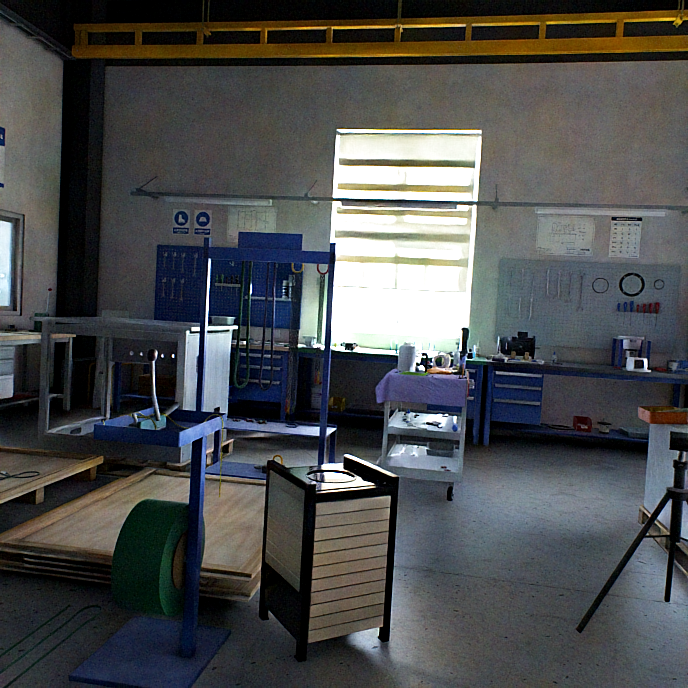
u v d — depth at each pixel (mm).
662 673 2474
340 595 2455
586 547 3796
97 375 7195
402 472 4546
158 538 2205
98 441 4812
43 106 7425
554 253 7113
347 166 7536
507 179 7175
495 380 6553
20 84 7043
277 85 7594
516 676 2384
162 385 7463
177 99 7817
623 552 3753
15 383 7254
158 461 4721
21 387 7355
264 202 7174
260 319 7708
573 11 6995
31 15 7154
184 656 2343
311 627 2403
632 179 6949
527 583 3224
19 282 7240
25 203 7226
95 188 7911
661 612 2998
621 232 6985
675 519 2724
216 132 7746
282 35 7563
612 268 7016
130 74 7910
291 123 7581
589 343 7061
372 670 2363
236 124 7699
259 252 4356
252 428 4500
